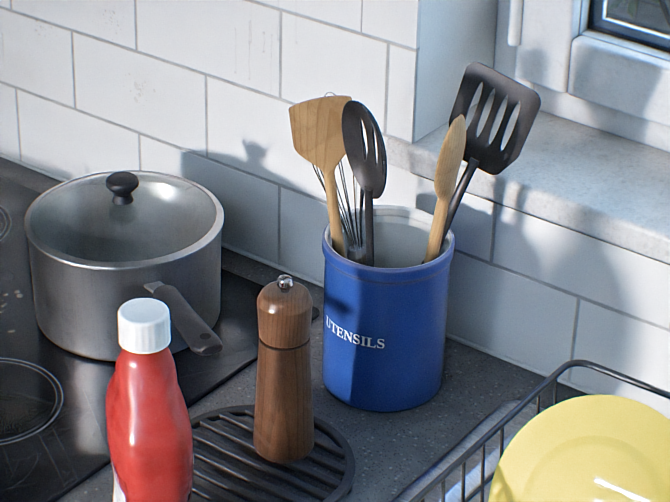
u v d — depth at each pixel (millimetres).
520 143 1541
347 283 1567
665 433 1310
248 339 1721
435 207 1540
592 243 1589
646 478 1299
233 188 1852
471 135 1563
